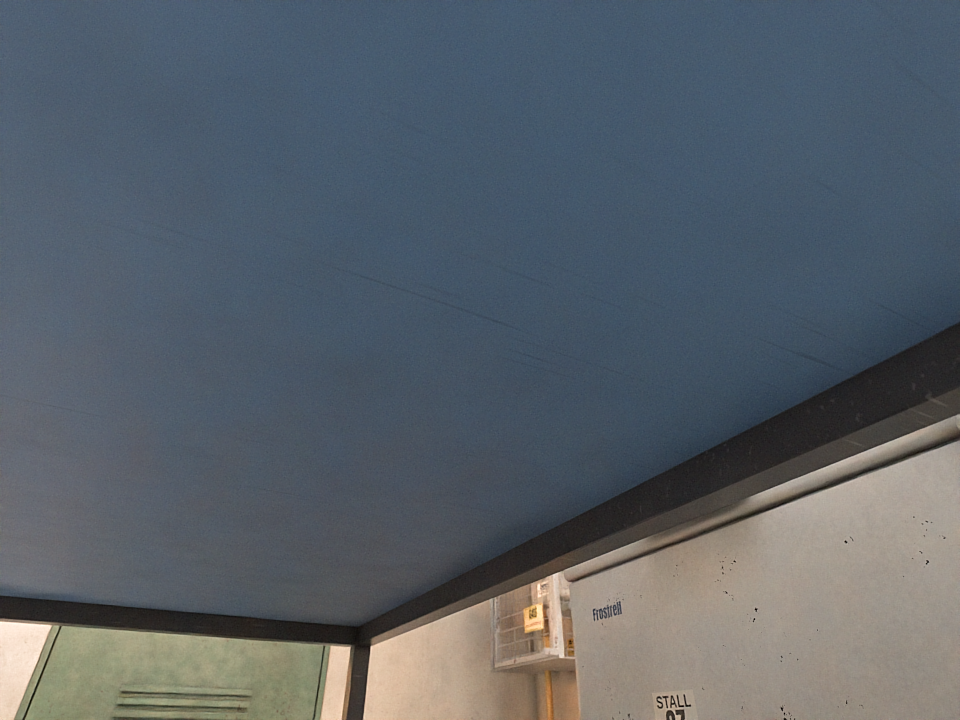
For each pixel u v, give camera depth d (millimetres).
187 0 221
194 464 594
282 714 1905
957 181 289
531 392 466
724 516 938
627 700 1033
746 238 323
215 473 614
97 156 280
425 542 821
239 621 1324
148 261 342
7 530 788
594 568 1216
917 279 350
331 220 314
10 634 1700
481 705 2210
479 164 282
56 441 550
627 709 1027
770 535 854
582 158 279
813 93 250
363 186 294
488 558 891
